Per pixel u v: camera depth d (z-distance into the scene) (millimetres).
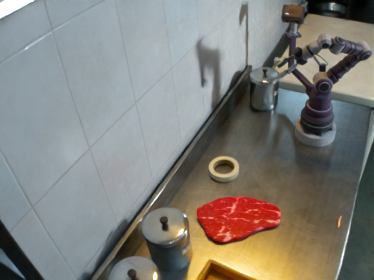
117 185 978
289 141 1454
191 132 1349
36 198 707
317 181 1272
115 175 958
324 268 1002
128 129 964
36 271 743
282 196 1236
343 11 4131
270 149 1427
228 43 1476
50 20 631
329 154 1374
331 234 1092
